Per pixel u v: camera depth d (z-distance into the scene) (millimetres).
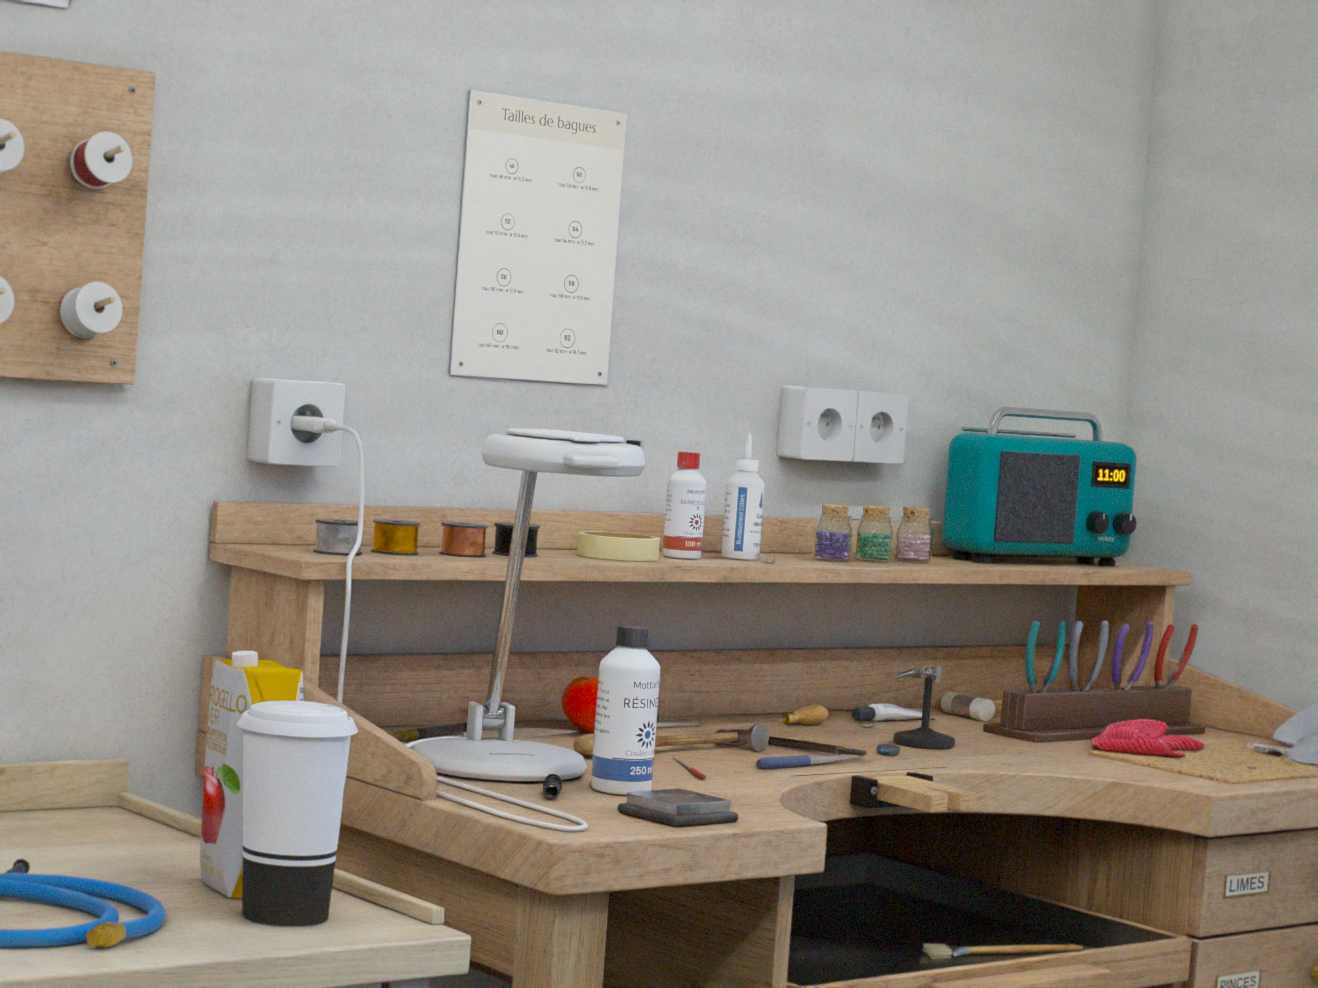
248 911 2072
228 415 2591
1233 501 3301
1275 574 3247
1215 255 3334
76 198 2447
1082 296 3369
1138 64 3401
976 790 2713
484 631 2811
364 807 2355
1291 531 3230
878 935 2776
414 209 2709
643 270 2908
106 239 2471
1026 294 3302
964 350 3240
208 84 2546
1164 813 2700
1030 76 3274
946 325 3216
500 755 2439
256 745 2056
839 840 3063
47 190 2428
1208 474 3333
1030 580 3087
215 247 2566
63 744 2506
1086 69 3339
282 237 2613
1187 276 3368
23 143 2365
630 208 2889
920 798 2566
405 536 2606
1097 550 3230
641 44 2880
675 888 2444
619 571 2692
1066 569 3140
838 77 3069
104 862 2257
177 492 2562
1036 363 3324
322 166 2635
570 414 2860
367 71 2659
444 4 2712
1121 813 2719
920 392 3197
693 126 2936
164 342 2539
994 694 3294
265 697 2140
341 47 2637
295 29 2602
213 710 2172
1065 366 3359
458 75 2730
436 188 2725
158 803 2577
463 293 2752
